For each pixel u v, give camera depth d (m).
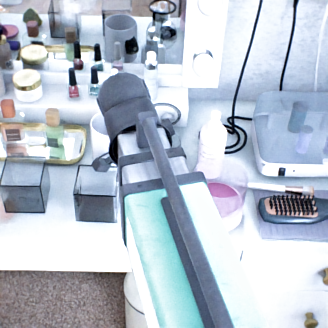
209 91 1.328
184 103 1.211
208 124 1.049
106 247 1.046
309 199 1.041
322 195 1.095
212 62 1.152
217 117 1.024
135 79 0.746
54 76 1.230
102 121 1.124
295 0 1.126
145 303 0.547
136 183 0.589
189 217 0.523
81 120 1.219
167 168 0.567
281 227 1.035
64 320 1.722
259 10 1.087
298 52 1.248
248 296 0.496
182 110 1.198
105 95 0.741
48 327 1.704
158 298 0.493
